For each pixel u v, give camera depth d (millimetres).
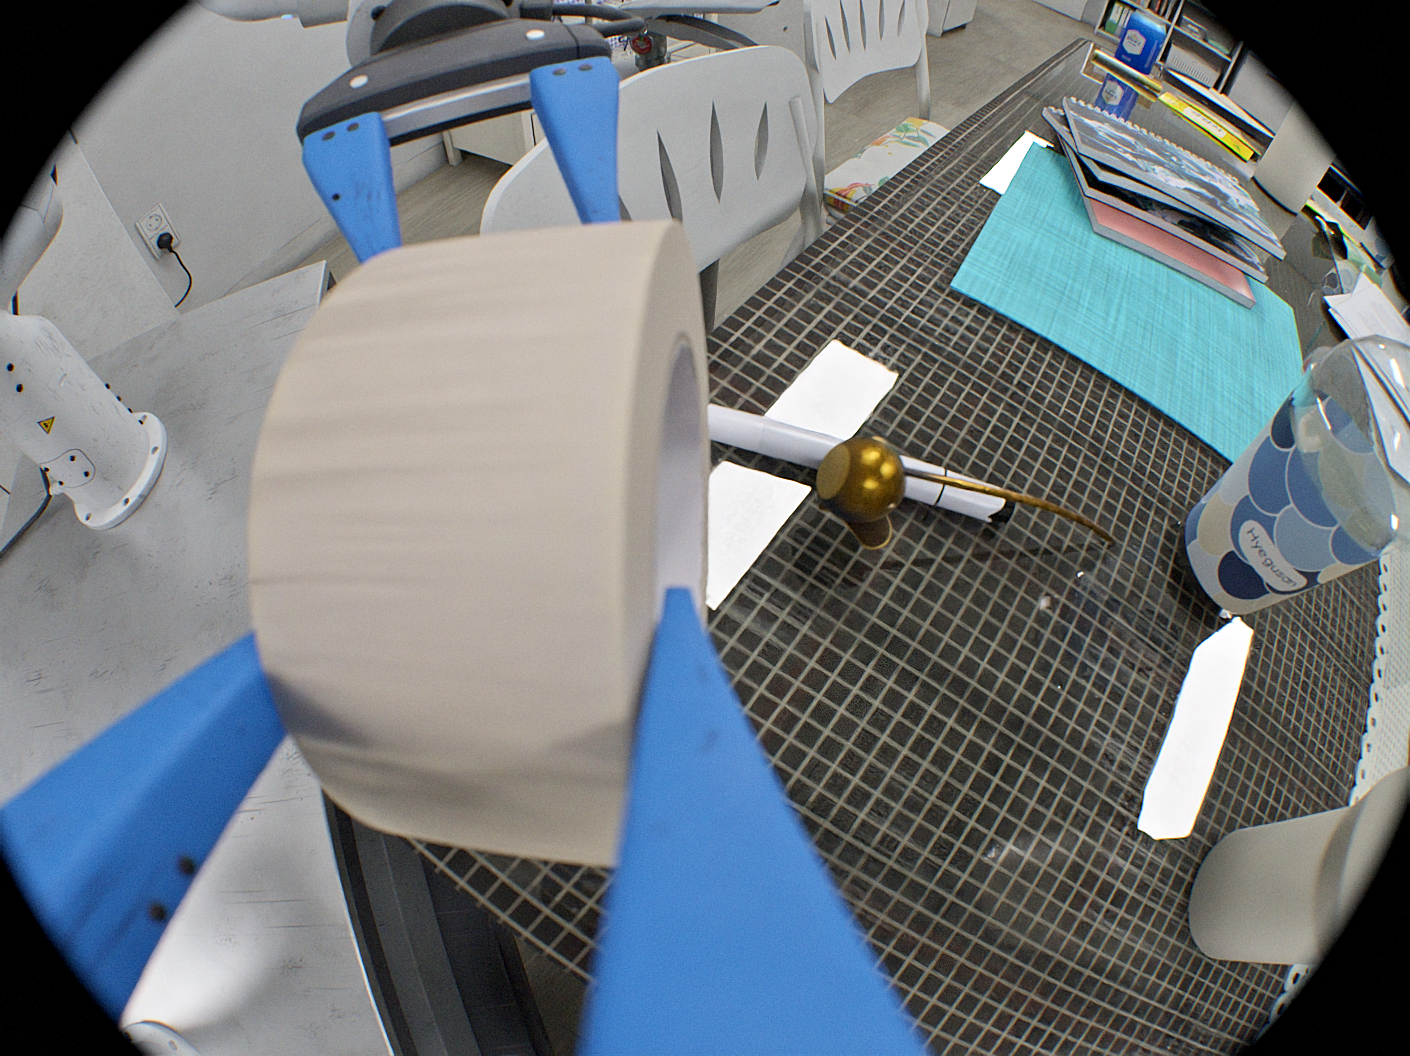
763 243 1415
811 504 298
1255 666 267
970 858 232
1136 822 235
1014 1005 202
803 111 499
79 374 343
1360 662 267
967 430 320
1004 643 272
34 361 287
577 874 226
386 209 150
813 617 275
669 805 54
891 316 352
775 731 254
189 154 910
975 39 2339
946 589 282
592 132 161
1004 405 329
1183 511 307
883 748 252
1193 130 598
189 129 865
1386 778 130
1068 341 347
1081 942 213
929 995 206
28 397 293
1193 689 263
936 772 248
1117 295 373
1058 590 284
